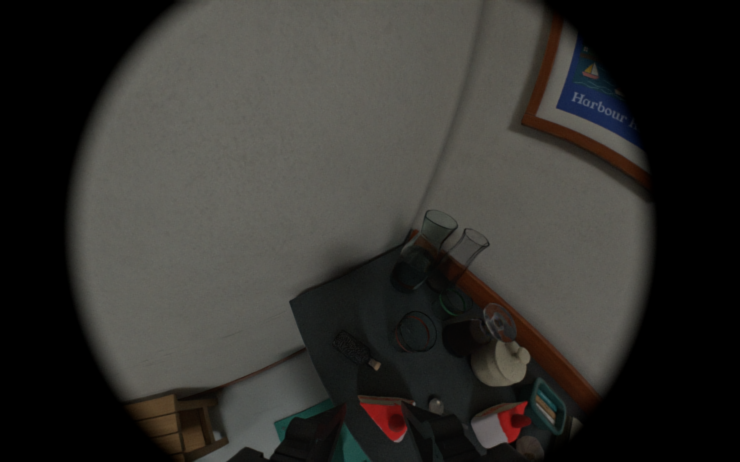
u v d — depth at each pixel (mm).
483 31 139
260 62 85
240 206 161
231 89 87
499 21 103
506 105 192
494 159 257
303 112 141
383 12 92
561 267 181
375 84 160
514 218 256
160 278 124
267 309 324
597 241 115
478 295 342
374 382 204
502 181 258
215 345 276
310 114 146
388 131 224
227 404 448
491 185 281
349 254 394
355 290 357
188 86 62
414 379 209
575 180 135
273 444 359
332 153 196
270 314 346
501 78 173
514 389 165
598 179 98
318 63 112
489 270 332
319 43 97
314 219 251
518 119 186
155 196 88
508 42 120
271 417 476
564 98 98
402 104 202
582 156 113
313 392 643
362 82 150
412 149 285
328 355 233
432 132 285
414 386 199
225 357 340
